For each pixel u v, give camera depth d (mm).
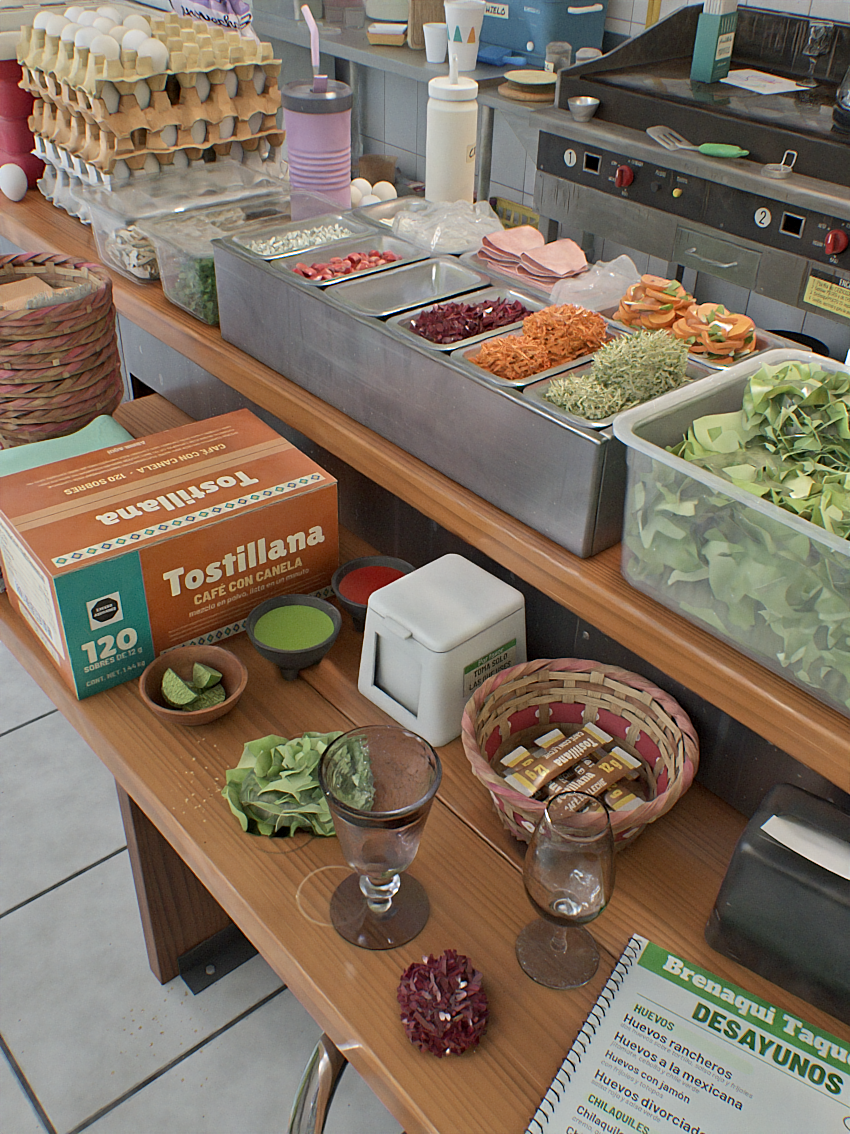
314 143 1585
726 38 2775
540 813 866
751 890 811
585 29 3316
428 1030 778
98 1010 1666
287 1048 1623
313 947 852
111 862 1890
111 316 1343
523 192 3964
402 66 3320
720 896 837
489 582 1053
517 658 1063
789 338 3242
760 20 2944
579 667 1012
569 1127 738
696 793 995
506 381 1010
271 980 1713
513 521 1052
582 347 1068
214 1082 1579
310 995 837
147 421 1541
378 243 1324
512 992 825
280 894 891
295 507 1118
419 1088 763
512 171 3967
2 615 1177
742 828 963
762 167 2392
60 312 1265
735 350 1082
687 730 939
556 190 2891
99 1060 1602
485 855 929
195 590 1092
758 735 922
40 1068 1591
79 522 1056
